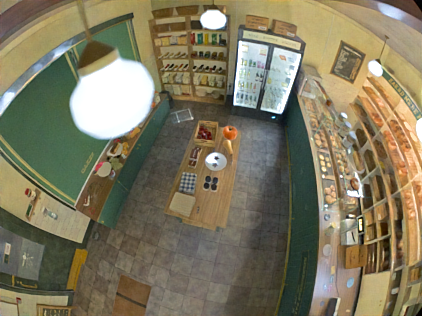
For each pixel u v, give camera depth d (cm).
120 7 157.9
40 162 117.9
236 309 156.2
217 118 363.2
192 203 165.1
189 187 175.5
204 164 201.3
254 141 322.7
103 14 136.4
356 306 103.3
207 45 272.4
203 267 195.8
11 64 45.0
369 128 226.9
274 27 196.0
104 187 205.2
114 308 145.3
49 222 130.7
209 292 173.8
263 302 158.7
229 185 184.4
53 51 90.3
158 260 200.5
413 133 99.7
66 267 149.1
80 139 181.5
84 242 198.2
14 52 41.5
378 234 142.7
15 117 72.9
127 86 35.2
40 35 64.3
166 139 330.4
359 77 223.2
